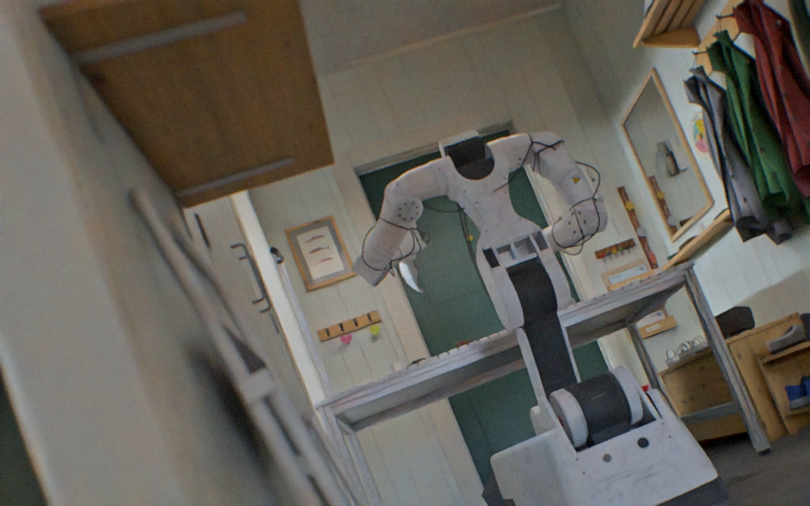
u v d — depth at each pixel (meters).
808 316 2.439
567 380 2.109
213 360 1.022
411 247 2.446
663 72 3.260
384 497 3.450
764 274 3.103
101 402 0.646
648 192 3.823
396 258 2.348
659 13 2.723
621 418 1.780
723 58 2.639
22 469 0.922
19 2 0.695
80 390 0.645
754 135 2.564
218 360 1.060
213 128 1.111
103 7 0.809
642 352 3.353
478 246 2.023
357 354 3.525
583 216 2.048
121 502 0.637
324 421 2.380
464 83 3.812
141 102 0.988
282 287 3.262
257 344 1.263
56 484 0.631
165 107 1.018
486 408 3.653
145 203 0.874
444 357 2.452
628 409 1.795
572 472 1.706
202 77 0.988
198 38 0.914
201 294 0.871
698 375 3.270
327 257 3.552
